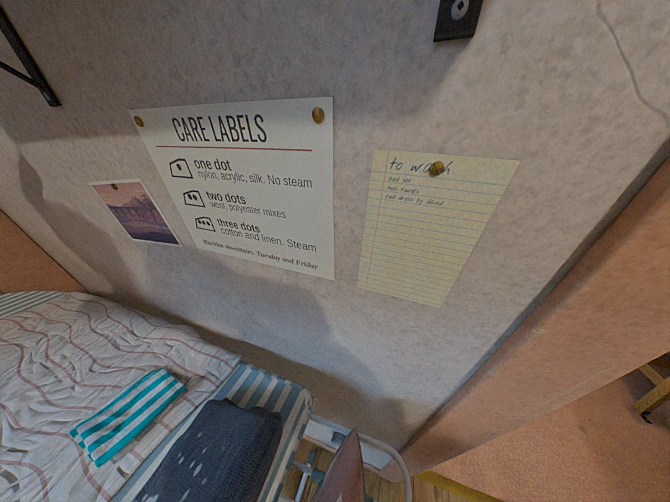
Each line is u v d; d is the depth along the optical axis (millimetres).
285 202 153
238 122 128
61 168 242
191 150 154
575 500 668
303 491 692
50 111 187
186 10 102
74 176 242
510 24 72
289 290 224
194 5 100
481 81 83
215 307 329
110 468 195
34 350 313
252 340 360
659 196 76
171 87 131
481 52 78
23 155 259
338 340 253
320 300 215
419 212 123
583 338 122
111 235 307
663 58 64
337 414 459
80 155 212
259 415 211
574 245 106
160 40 116
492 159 96
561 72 74
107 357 308
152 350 323
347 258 167
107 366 295
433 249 134
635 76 68
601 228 98
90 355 309
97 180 229
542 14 68
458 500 676
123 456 202
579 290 106
